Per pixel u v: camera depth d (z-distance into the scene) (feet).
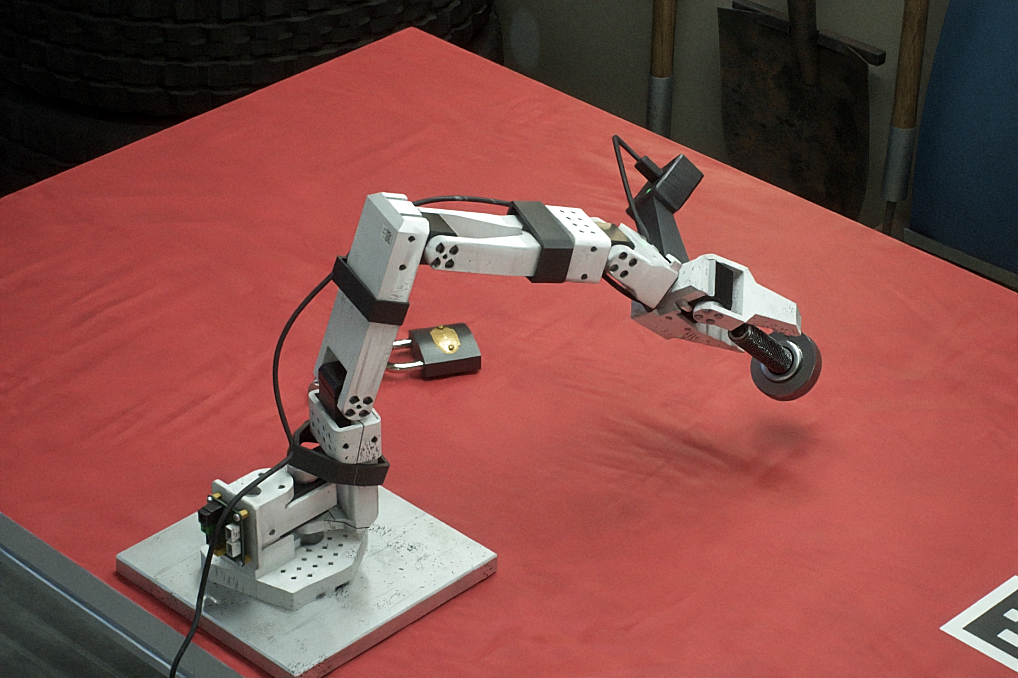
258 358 6.901
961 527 6.313
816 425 6.669
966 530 6.303
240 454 6.534
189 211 7.543
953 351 6.967
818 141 10.775
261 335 6.995
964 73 9.991
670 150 7.883
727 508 6.367
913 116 10.137
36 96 10.695
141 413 6.680
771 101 10.818
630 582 6.119
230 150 7.852
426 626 5.974
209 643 5.915
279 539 5.954
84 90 10.413
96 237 7.415
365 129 7.973
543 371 6.864
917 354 6.953
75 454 6.525
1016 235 10.082
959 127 10.064
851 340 7.007
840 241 7.443
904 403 6.758
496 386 6.802
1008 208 10.048
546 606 6.040
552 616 6.010
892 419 6.696
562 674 5.838
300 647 5.824
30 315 7.065
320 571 5.972
